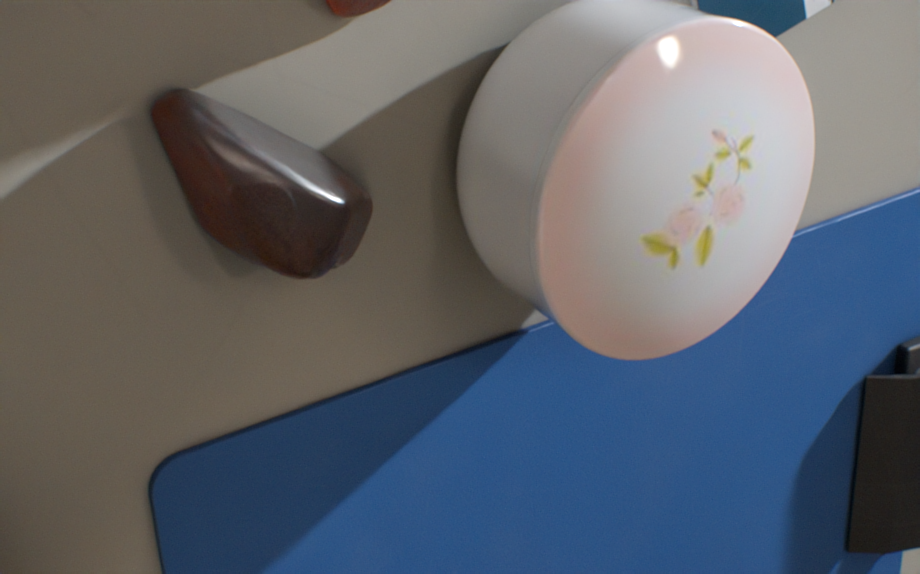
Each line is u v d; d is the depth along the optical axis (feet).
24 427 1.245
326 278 1.356
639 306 1.310
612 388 1.608
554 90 1.242
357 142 1.317
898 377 1.842
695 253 1.309
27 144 1.151
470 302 1.462
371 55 1.290
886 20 1.636
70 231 1.199
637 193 1.248
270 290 1.327
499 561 1.616
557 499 1.629
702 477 1.753
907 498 1.930
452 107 1.359
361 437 1.439
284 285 1.333
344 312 1.382
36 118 1.147
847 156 1.688
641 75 1.219
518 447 1.564
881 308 1.818
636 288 1.295
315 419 1.400
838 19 1.594
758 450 1.792
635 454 1.671
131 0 1.152
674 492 1.735
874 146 1.708
